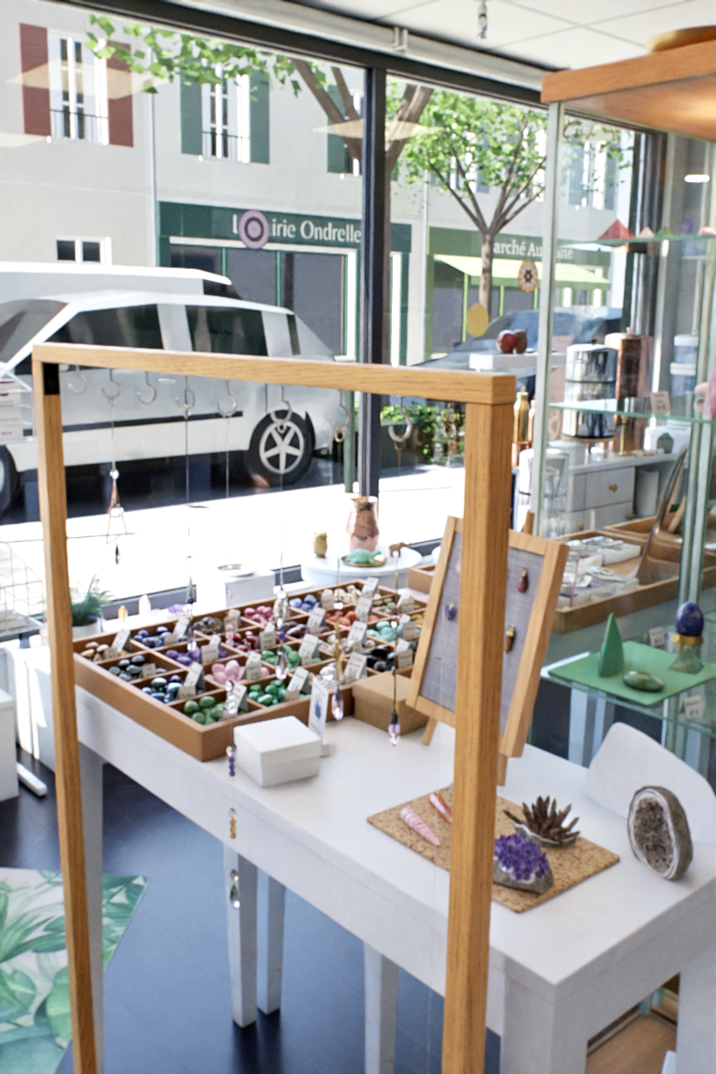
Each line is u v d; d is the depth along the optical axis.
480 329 4.426
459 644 0.798
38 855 2.499
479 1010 0.861
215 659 1.500
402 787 1.181
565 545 1.124
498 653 0.794
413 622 1.622
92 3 3.022
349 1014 1.944
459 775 0.818
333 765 1.236
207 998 1.984
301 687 1.410
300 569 3.939
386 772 1.219
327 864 1.063
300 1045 1.858
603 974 0.889
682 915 0.964
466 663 0.795
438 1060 1.825
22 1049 1.830
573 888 0.974
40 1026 1.891
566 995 0.847
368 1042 1.697
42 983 2.014
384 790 1.173
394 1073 1.792
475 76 4.111
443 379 0.774
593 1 3.353
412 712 1.334
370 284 3.943
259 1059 1.821
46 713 2.941
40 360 1.317
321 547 3.602
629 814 1.035
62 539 1.379
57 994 1.982
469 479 0.767
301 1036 1.882
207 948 2.142
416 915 0.958
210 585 3.459
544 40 3.842
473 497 0.766
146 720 1.333
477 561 0.772
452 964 0.854
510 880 0.963
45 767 2.985
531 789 1.180
